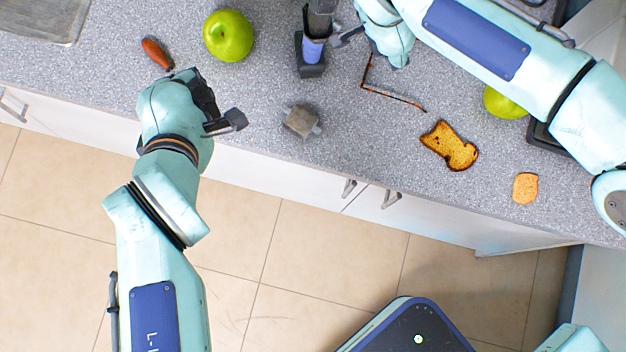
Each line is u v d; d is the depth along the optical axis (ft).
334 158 3.573
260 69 3.635
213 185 6.480
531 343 6.456
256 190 5.972
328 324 6.316
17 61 3.521
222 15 3.346
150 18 3.636
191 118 2.113
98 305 6.161
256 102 3.596
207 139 2.182
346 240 6.491
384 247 6.512
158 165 1.804
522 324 6.485
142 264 1.653
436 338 5.535
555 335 3.269
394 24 2.487
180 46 3.619
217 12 3.369
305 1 3.739
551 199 3.639
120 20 3.618
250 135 3.556
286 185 5.252
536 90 1.854
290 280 6.366
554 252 6.658
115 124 4.573
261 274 6.352
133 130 4.620
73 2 3.606
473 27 1.929
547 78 1.827
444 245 6.570
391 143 3.619
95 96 3.522
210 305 6.252
